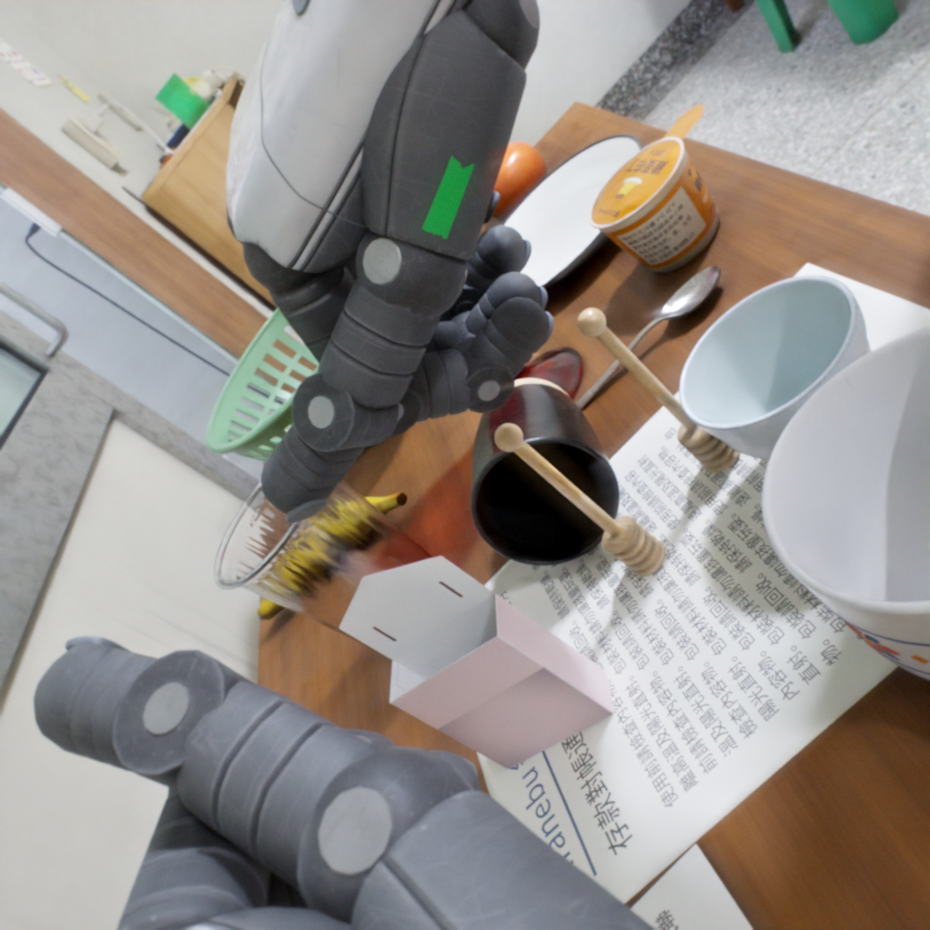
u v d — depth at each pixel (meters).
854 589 0.297
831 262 0.440
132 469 0.965
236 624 0.891
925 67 1.720
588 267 0.639
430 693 0.356
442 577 0.343
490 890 0.114
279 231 0.231
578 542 0.440
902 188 1.557
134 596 0.801
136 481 0.952
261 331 0.867
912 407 0.293
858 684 0.298
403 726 0.475
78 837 0.573
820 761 0.292
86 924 0.533
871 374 0.284
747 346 0.375
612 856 0.330
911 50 1.789
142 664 0.168
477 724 0.372
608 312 0.577
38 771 0.588
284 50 0.230
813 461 0.294
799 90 2.027
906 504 0.311
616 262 0.611
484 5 0.209
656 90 2.662
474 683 0.353
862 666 0.301
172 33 2.363
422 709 0.364
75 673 0.170
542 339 0.293
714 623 0.358
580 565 0.444
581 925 0.110
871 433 0.299
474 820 0.127
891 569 0.304
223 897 0.139
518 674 0.349
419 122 0.212
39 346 0.989
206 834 0.156
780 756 0.303
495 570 0.498
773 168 0.532
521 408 0.441
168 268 1.850
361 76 0.211
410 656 0.376
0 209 1.847
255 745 0.145
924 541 0.304
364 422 0.249
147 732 0.155
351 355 0.241
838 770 0.286
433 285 0.231
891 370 0.282
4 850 0.529
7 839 0.536
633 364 0.375
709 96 2.362
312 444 0.252
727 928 0.280
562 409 0.442
